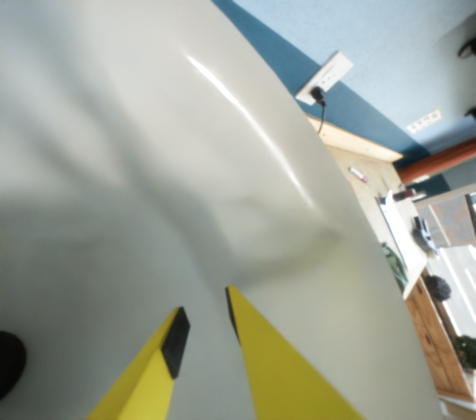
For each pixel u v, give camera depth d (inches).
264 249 3.99
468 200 82.93
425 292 46.43
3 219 4.11
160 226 4.84
